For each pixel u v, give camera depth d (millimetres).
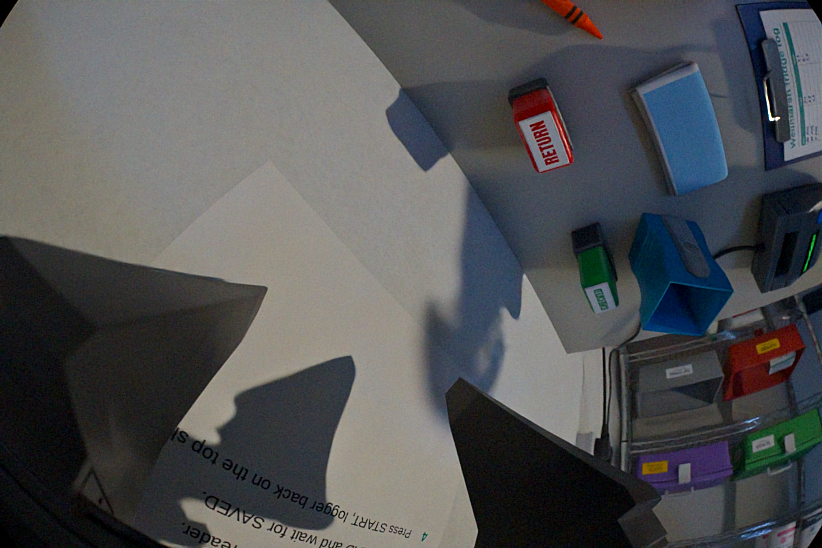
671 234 213
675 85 141
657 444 893
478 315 242
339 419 123
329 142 163
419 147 238
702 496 585
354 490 116
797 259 137
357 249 161
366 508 117
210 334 52
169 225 89
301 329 122
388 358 156
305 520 94
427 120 262
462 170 289
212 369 63
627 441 747
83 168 61
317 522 97
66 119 52
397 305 173
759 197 164
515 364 276
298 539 88
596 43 162
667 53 138
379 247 174
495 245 304
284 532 85
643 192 231
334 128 168
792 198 126
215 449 81
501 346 261
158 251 84
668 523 614
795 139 100
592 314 362
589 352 609
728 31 91
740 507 415
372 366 146
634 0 122
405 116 235
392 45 217
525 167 264
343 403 127
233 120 117
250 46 129
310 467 105
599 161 231
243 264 110
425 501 146
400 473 139
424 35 204
